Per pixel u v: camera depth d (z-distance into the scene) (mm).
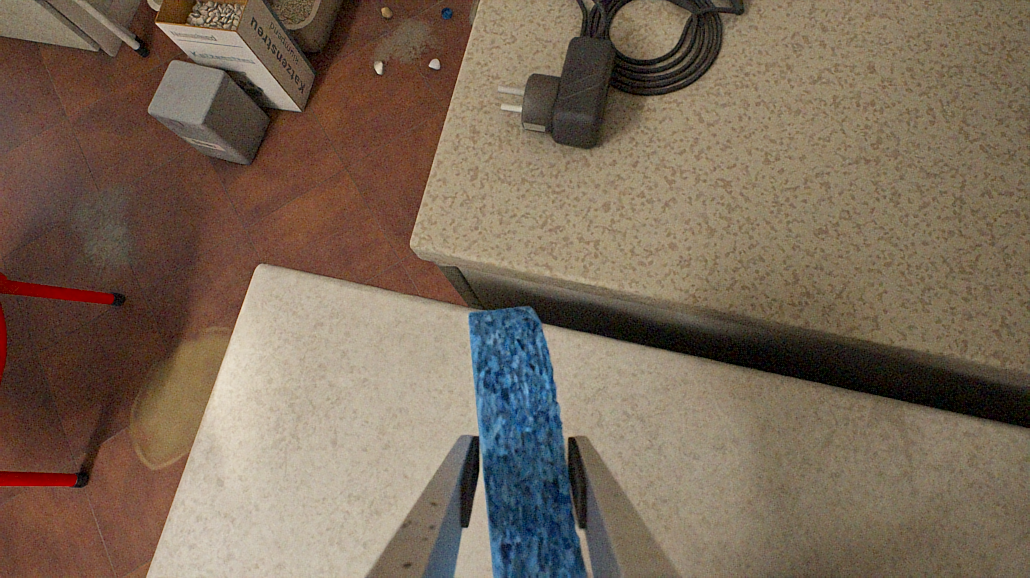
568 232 333
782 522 297
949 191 317
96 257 1340
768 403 312
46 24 1361
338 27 1440
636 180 338
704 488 305
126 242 1343
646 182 337
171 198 1361
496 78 365
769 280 315
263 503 326
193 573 320
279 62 1252
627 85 353
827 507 297
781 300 311
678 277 320
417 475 321
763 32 354
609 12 369
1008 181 315
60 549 1173
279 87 1282
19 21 1378
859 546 290
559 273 328
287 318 353
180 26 1117
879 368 378
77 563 1163
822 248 316
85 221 1369
